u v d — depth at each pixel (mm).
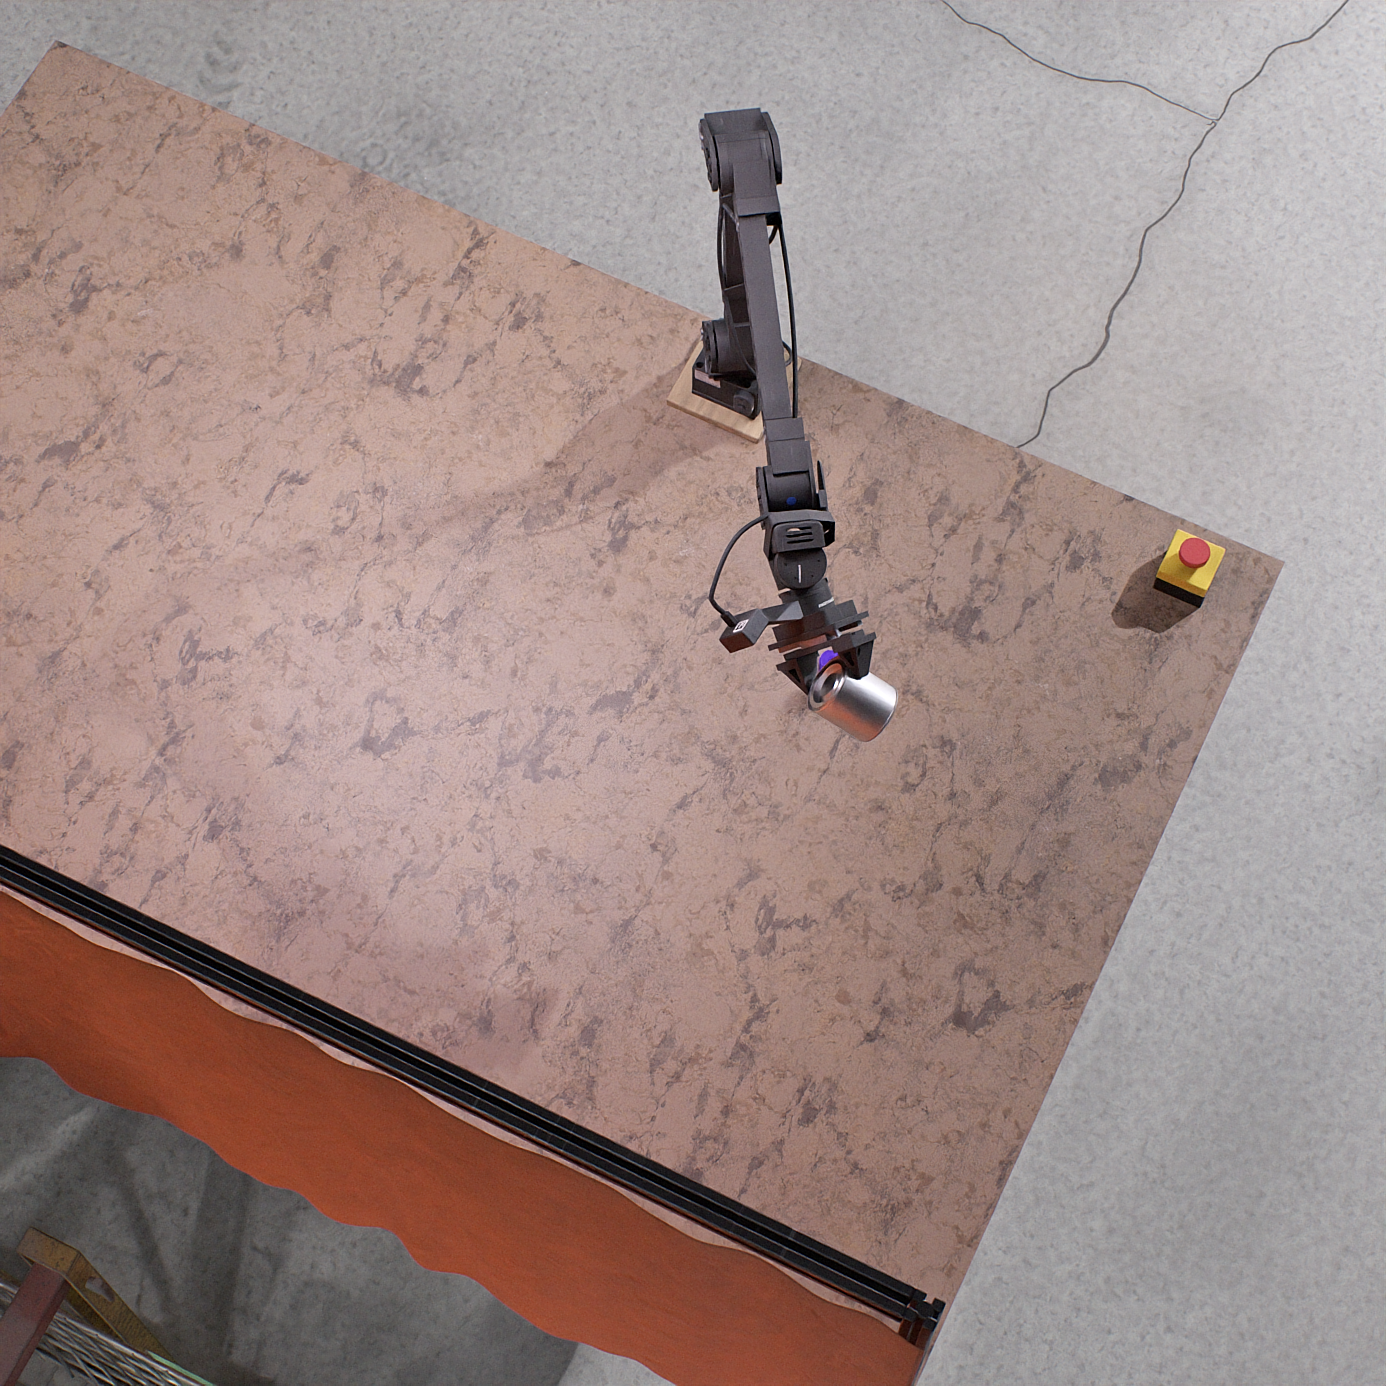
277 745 3621
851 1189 3389
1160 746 3632
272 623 3693
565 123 5082
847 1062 3454
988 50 5157
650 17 5180
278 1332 4185
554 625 3695
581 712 3644
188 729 3629
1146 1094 4347
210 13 5175
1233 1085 4354
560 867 3556
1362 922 4466
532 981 3493
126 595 3707
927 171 5046
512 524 3756
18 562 3726
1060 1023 3477
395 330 3878
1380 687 4635
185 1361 4166
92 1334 3441
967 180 5039
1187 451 4815
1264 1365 4178
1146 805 3598
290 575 3722
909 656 3681
